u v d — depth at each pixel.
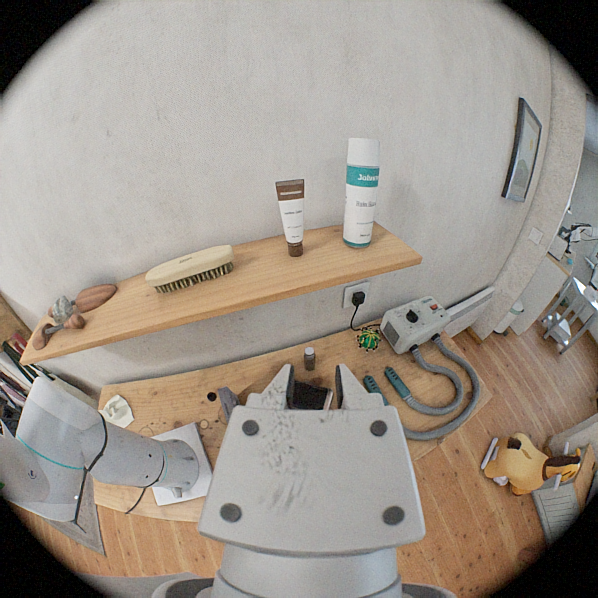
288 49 0.156
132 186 0.233
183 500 0.278
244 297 0.264
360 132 0.286
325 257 0.321
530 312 1.072
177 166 0.245
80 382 0.485
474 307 0.965
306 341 0.691
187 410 0.486
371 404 0.078
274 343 0.642
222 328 0.524
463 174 0.393
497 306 1.061
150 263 0.337
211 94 0.185
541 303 0.939
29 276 0.195
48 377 0.340
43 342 0.188
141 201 0.257
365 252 0.327
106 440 0.161
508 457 0.456
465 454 0.719
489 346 1.243
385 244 0.346
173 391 0.529
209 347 0.562
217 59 0.144
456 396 0.438
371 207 0.285
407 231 0.486
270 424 0.060
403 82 0.213
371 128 0.282
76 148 0.136
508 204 0.538
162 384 0.544
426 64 0.175
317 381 0.552
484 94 0.206
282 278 0.288
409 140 0.309
